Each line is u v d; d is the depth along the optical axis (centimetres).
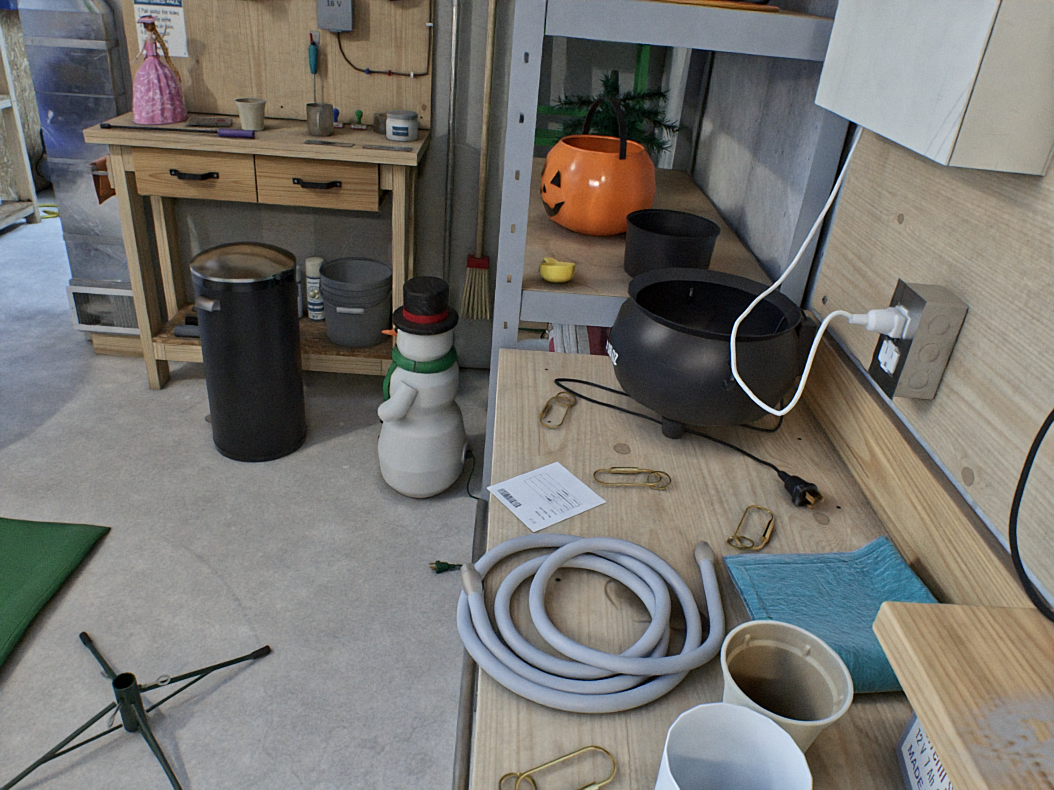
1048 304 60.7
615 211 131.8
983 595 66.0
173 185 223.7
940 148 62.3
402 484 213.7
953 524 71.2
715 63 176.6
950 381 73.6
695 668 64.5
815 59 97.2
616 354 93.7
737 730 50.3
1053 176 60.9
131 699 142.7
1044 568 58.9
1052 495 58.7
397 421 209.9
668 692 62.1
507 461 89.4
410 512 213.8
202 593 180.7
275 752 146.2
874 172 92.0
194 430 240.4
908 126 67.7
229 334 207.5
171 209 257.9
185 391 260.6
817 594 71.4
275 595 182.2
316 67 233.6
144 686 145.0
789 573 73.7
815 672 57.1
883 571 73.5
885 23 73.1
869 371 80.8
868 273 92.0
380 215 261.6
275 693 158.0
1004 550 65.8
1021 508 62.2
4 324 293.4
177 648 165.9
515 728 58.1
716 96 173.9
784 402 107.6
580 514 81.8
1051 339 60.1
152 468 221.5
